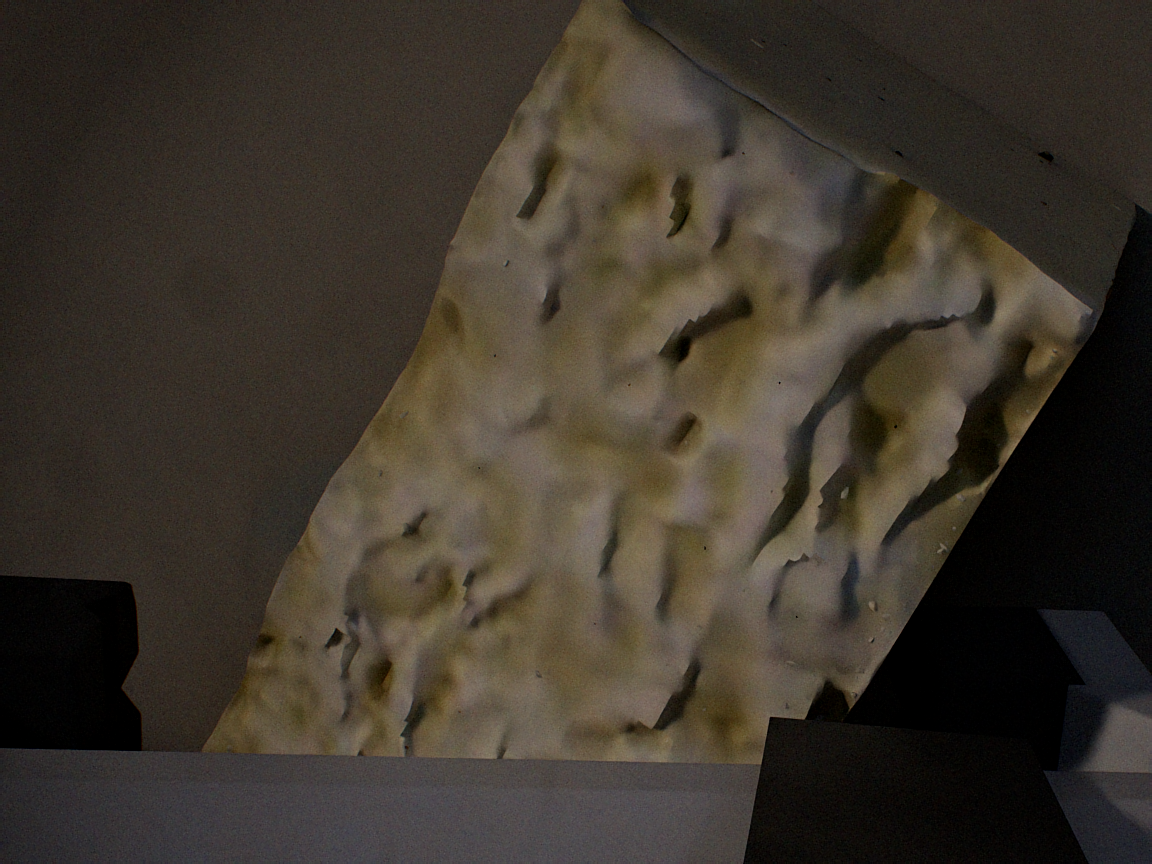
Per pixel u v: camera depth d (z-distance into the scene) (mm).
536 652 112
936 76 156
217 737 122
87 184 172
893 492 107
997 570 166
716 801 85
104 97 169
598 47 105
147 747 186
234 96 167
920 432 107
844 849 70
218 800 81
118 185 171
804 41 132
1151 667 165
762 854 69
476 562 112
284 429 174
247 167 168
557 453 110
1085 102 154
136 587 181
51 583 129
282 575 116
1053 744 128
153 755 87
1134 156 154
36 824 78
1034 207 122
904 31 155
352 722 116
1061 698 127
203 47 166
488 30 161
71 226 173
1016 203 120
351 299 170
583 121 106
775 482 106
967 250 105
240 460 176
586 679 112
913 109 132
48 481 180
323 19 164
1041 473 163
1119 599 164
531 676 112
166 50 167
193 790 82
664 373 107
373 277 169
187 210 170
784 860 68
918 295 104
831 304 104
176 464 177
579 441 110
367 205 167
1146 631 165
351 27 163
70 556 182
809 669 108
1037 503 163
